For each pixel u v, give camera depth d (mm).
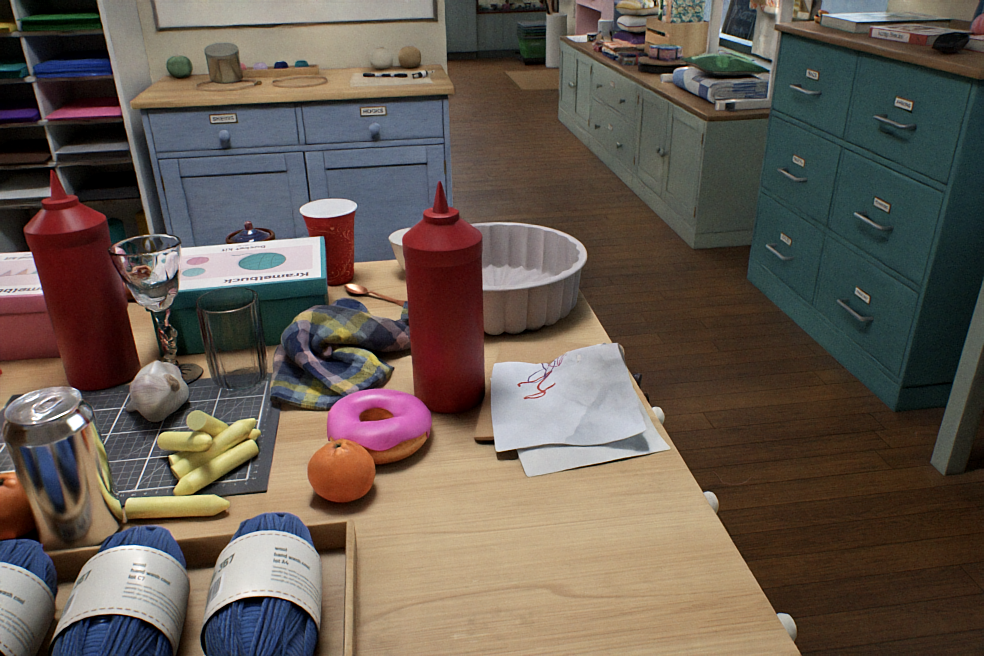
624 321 2754
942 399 2219
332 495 689
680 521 677
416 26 2655
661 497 705
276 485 731
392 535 668
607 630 574
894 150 2121
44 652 561
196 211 2410
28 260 1019
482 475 739
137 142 2396
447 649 561
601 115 4548
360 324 912
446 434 800
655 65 3975
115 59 2258
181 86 2417
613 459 752
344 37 2638
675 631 572
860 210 2294
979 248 2009
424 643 567
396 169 2439
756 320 2741
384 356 948
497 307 961
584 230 3581
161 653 504
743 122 3125
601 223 3660
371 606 599
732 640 564
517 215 3785
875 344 2275
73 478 621
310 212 1134
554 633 572
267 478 737
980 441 2084
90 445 628
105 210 2769
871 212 2243
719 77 3373
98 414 841
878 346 2262
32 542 577
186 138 2305
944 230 1971
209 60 2401
